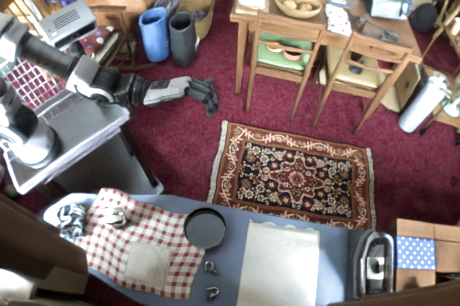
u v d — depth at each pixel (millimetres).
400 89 2153
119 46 1900
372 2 1510
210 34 2579
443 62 2575
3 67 2237
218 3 2860
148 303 728
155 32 2085
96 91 565
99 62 1787
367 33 1496
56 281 1092
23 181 893
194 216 846
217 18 2714
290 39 1851
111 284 749
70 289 1217
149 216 853
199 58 2409
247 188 1823
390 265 649
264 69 1768
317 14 1560
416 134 2069
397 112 2139
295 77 1757
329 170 1889
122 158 1748
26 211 516
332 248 811
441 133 2085
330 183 1845
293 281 763
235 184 1833
